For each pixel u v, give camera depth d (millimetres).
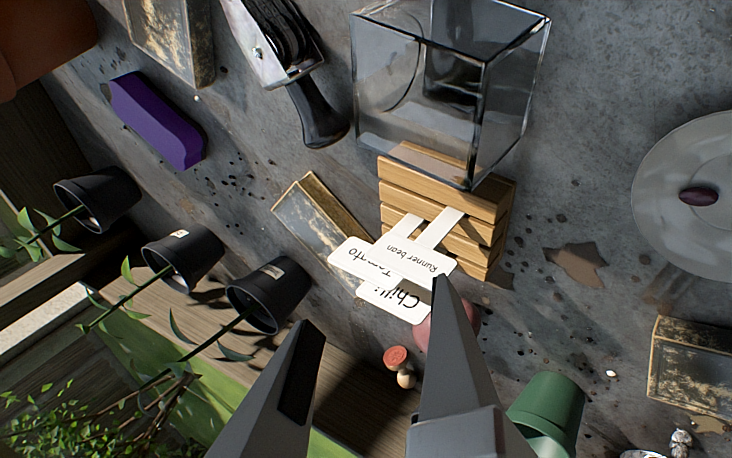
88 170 721
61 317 797
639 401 438
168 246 616
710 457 439
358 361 680
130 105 491
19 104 614
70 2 453
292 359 142
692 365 348
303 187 448
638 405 442
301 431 138
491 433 87
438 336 118
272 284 560
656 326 350
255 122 456
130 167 656
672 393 377
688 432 432
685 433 425
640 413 448
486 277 383
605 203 324
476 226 349
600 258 355
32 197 670
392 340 599
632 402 444
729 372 335
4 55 418
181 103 497
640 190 286
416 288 356
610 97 278
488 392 112
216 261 668
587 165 313
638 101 271
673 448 422
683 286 335
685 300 342
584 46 267
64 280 719
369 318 592
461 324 123
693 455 449
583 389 468
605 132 292
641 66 259
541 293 411
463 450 87
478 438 87
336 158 431
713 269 296
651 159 270
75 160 699
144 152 607
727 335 333
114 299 721
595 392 462
